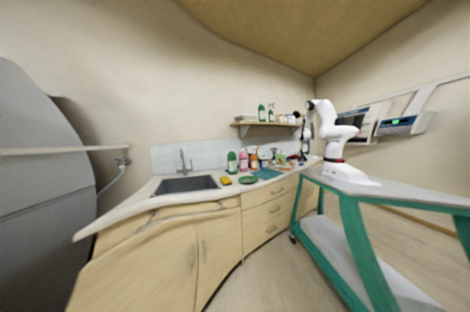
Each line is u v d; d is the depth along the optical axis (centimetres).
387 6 124.1
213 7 89.8
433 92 127.2
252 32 103.1
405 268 99.5
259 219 80.7
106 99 75.1
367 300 62.6
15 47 69.4
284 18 99.6
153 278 53.4
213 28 99.0
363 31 135.1
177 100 95.0
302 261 85.0
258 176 87.2
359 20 123.5
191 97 100.6
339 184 54.9
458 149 123.8
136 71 79.6
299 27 107.9
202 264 63.4
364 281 55.2
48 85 70.7
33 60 70.1
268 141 140.0
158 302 55.9
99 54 75.0
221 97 113.1
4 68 59.3
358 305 63.8
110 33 76.8
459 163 124.5
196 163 107.7
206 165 111.9
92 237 73.5
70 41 72.7
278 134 147.2
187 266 59.5
